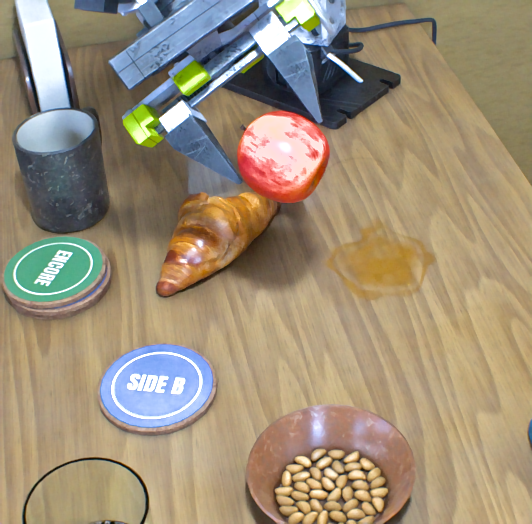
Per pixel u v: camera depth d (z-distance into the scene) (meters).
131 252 0.927
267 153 0.696
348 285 0.873
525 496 0.690
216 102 1.125
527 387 0.770
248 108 1.111
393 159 1.019
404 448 0.687
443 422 0.748
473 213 0.943
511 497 0.691
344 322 0.839
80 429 0.763
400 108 1.094
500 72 1.400
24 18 1.049
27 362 0.823
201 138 0.731
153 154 1.051
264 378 0.795
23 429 0.766
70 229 0.949
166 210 0.974
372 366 0.798
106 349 0.830
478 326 0.825
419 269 0.885
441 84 1.130
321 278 0.883
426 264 0.889
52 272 0.881
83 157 0.909
